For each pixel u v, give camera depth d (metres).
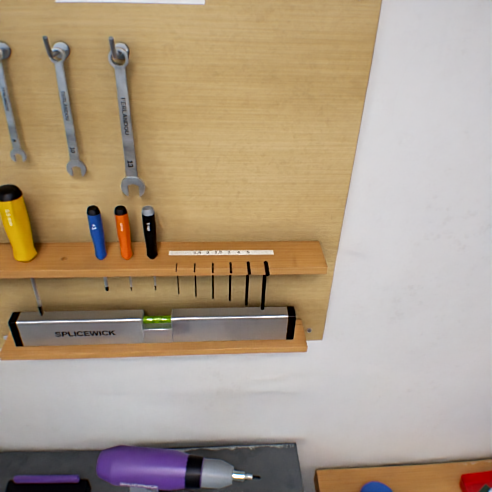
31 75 0.516
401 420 0.949
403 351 0.832
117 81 0.505
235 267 0.608
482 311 0.789
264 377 0.849
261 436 0.949
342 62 0.530
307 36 0.512
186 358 0.807
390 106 0.578
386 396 0.902
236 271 0.610
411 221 0.676
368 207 0.658
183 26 0.498
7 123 0.522
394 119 0.587
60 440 0.913
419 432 0.977
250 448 0.917
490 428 0.989
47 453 0.893
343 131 0.576
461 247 0.709
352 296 0.751
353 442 0.982
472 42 0.540
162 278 0.687
